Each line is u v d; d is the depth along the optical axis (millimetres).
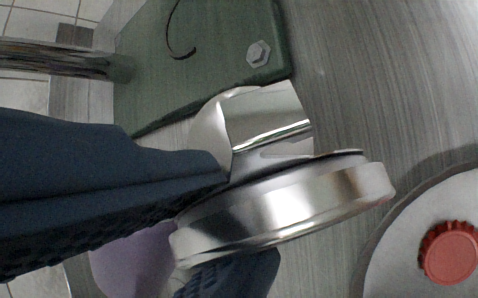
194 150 59
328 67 124
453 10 80
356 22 113
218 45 158
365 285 105
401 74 101
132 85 238
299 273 135
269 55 133
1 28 254
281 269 142
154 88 209
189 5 180
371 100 111
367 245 98
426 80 93
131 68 235
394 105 104
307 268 131
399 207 92
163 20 205
